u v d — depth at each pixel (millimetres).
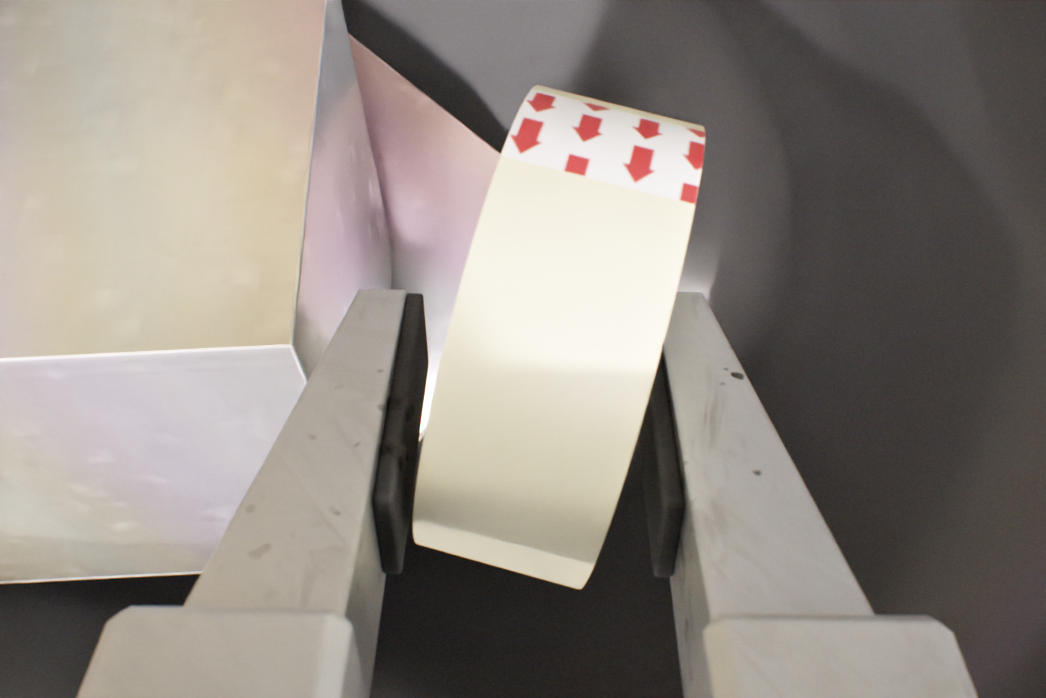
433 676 291
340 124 208
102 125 180
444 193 291
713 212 392
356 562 81
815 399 319
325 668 69
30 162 175
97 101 183
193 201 169
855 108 305
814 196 348
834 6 291
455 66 390
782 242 377
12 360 152
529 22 387
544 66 388
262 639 71
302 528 83
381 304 109
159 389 162
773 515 84
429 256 294
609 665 283
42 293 158
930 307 268
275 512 84
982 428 233
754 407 95
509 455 88
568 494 89
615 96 388
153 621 72
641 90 388
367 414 94
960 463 236
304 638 71
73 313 156
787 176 370
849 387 301
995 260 241
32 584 252
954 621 211
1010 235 235
